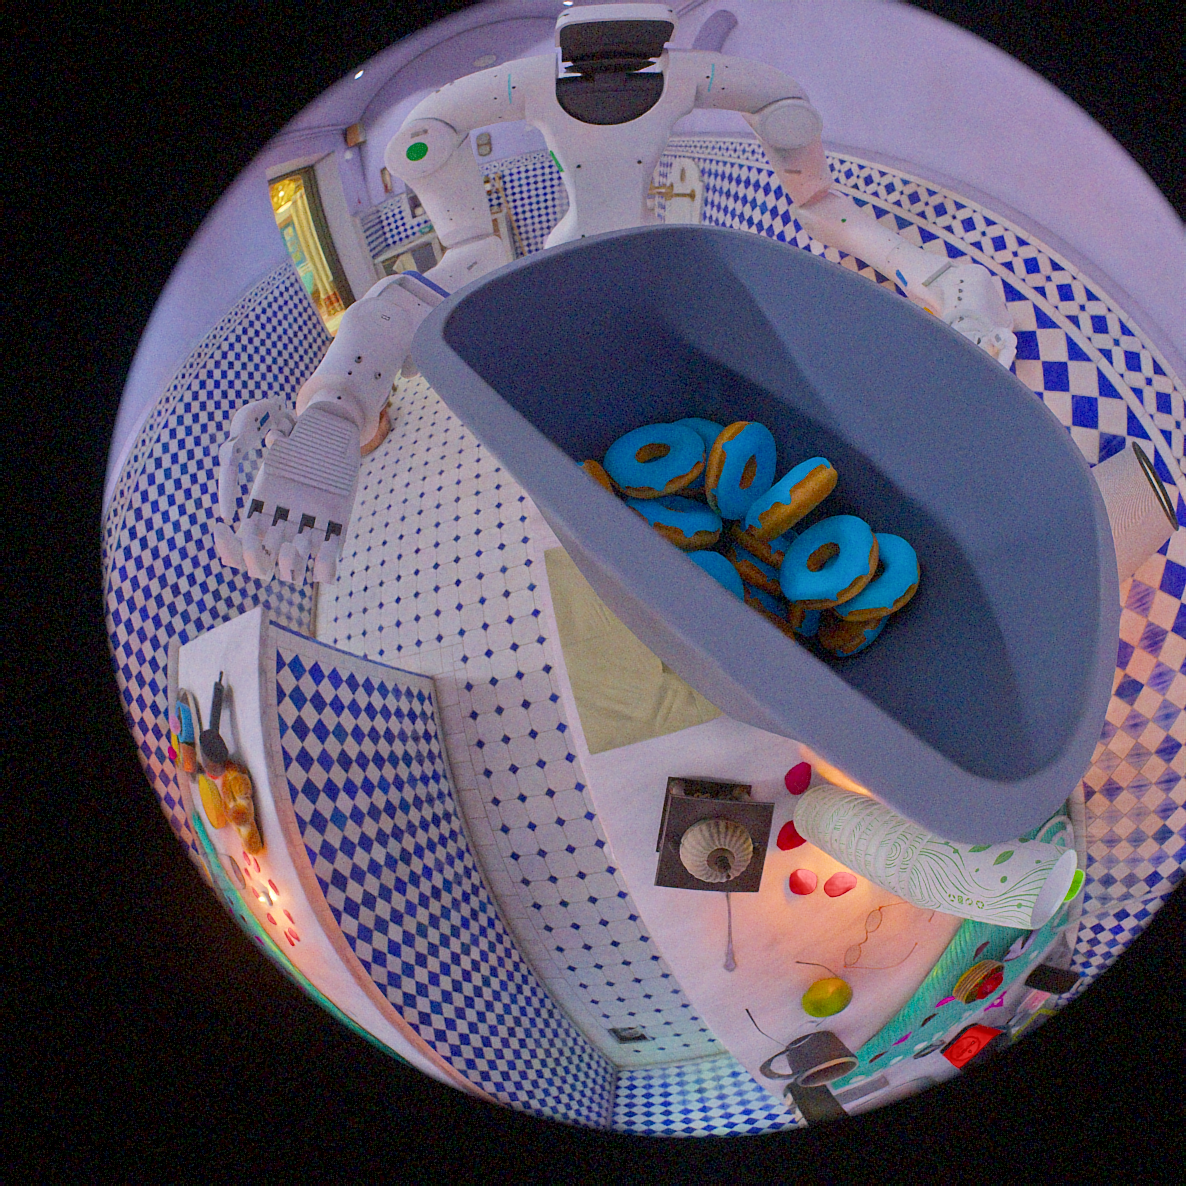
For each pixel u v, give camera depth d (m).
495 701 1.062
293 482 0.122
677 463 0.290
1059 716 0.073
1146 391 0.157
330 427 0.149
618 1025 0.447
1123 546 0.181
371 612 1.130
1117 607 0.081
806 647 0.446
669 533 0.294
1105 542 0.097
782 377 0.285
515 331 0.182
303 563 0.111
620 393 0.302
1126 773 0.191
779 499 0.267
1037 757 0.064
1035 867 0.073
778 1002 0.198
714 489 0.297
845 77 0.234
